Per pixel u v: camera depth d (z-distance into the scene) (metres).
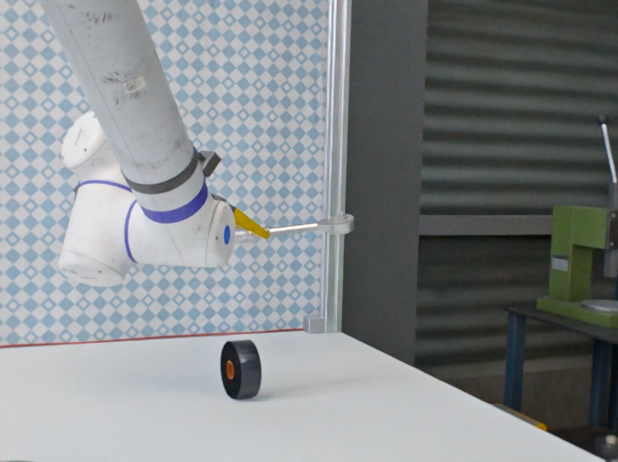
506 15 3.311
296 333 1.761
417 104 2.295
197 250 1.118
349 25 1.723
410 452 1.035
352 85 2.212
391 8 2.236
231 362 1.250
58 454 0.995
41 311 1.579
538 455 1.037
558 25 3.422
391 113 2.266
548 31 3.385
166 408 1.195
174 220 1.069
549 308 2.343
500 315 3.441
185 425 1.119
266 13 1.695
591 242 2.226
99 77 0.874
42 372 1.380
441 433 1.114
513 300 3.432
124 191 1.181
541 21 3.386
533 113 3.390
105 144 1.168
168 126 0.962
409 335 2.356
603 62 3.502
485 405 1.253
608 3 3.505
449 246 3.306
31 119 1.539
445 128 3.225
